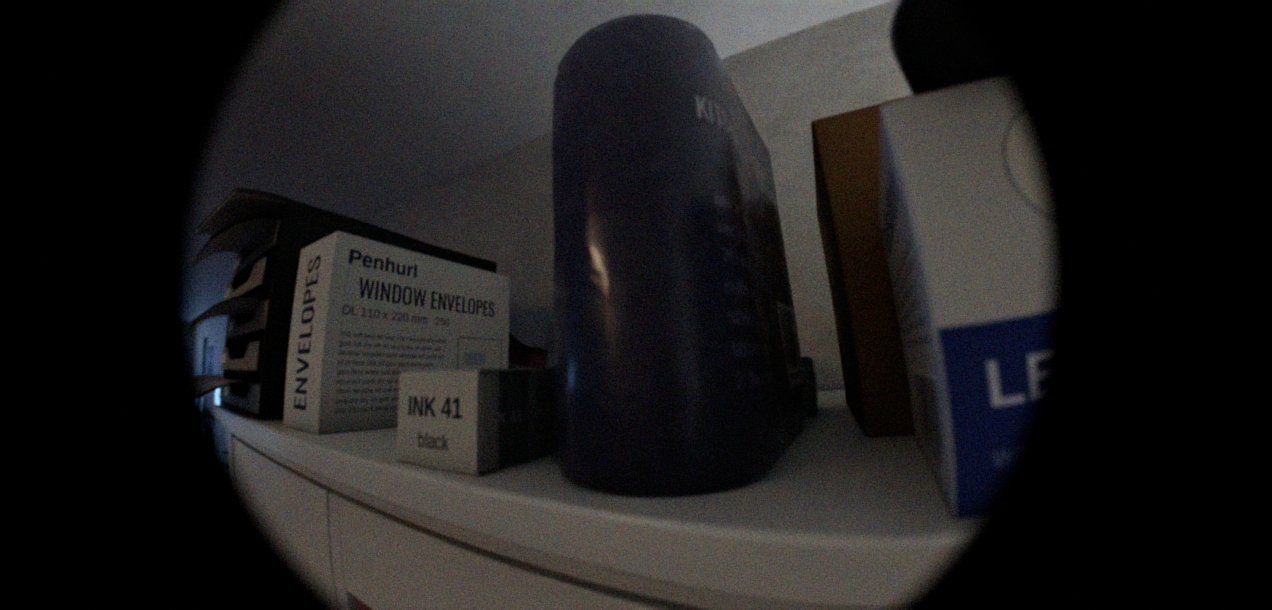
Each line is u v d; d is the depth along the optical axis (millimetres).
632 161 172
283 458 312
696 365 150
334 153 1051
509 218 1061
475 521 160
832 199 250
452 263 460
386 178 1221
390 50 722
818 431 253
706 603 127
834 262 279
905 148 112
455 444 191
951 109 105
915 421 182
